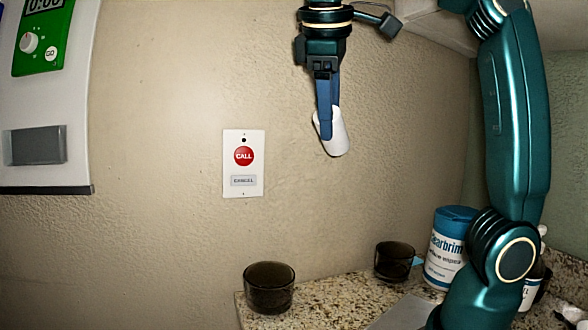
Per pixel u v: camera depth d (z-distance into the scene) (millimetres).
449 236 444
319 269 533
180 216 413
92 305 366
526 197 165
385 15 269
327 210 513
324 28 275
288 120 453
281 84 437
